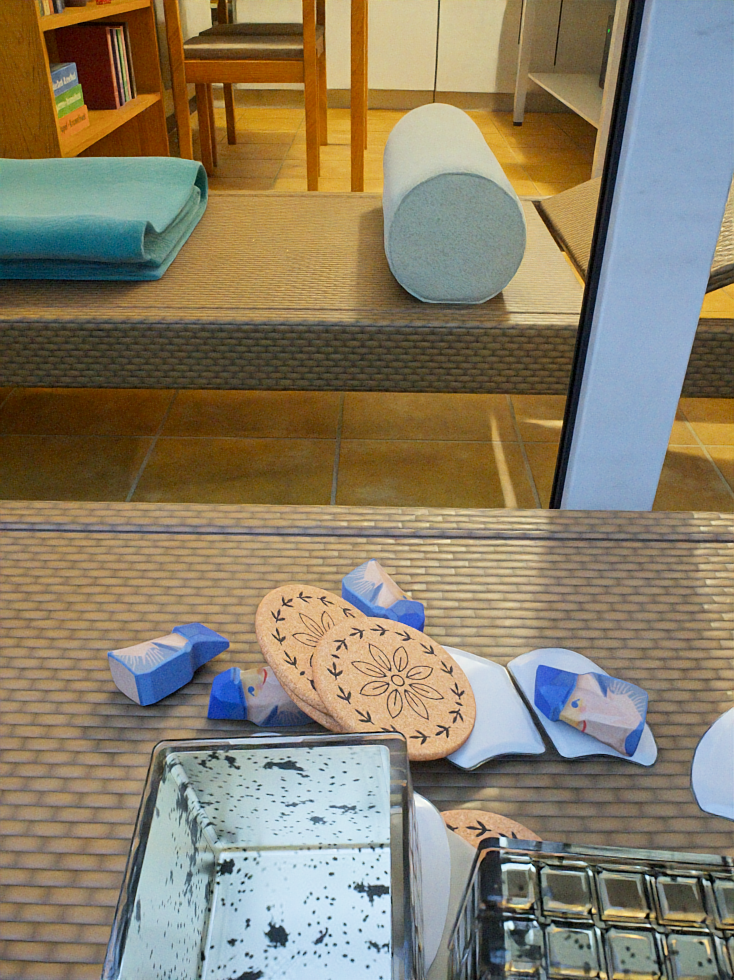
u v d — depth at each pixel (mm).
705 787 439
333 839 366
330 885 359
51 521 639
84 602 563
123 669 478
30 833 415
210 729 473
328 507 659
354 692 439
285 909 353
